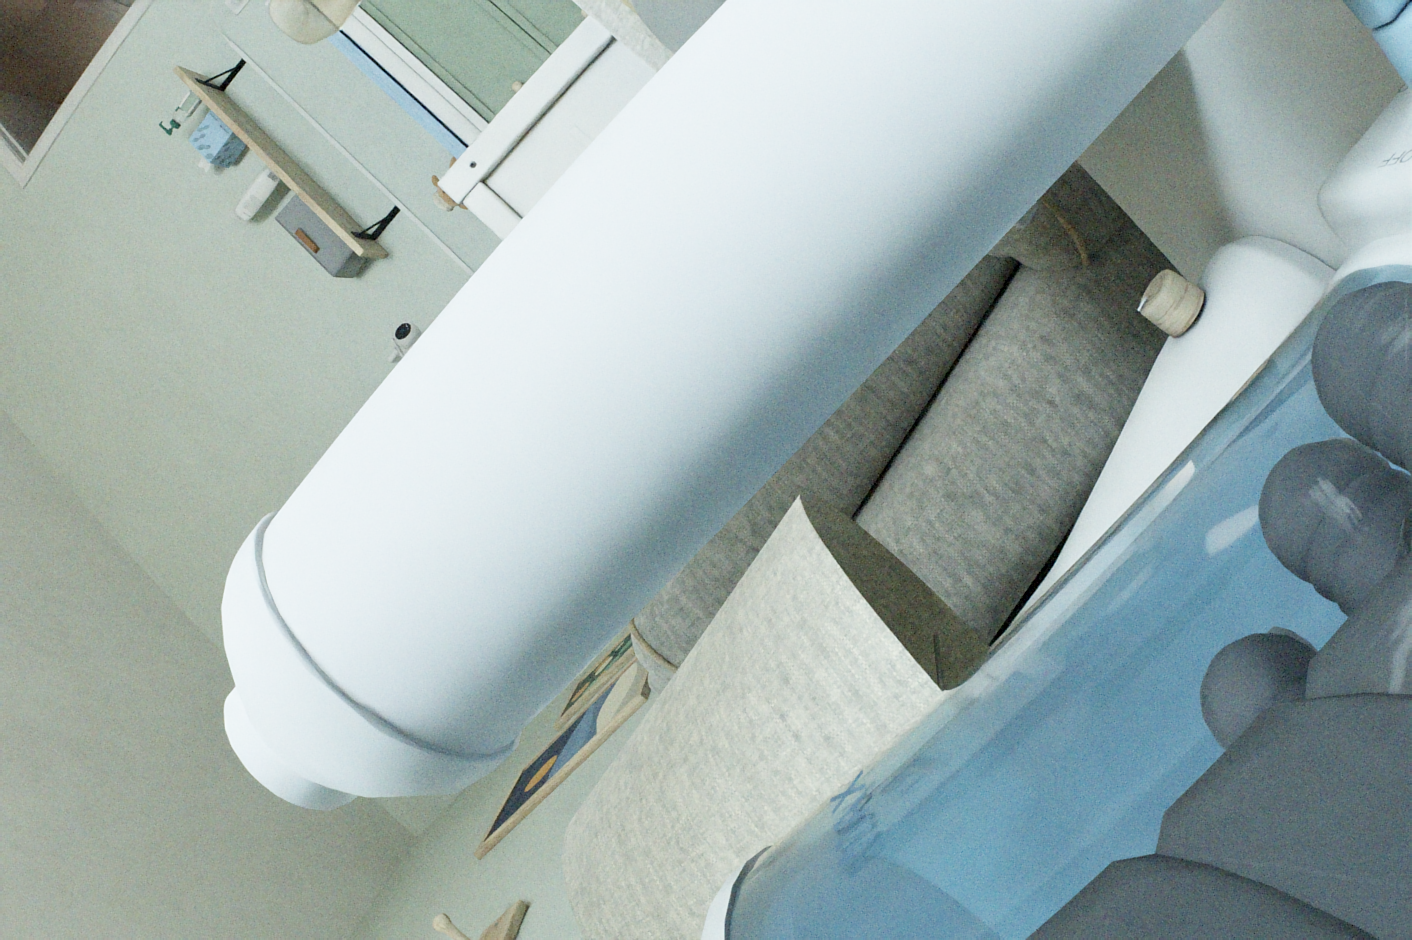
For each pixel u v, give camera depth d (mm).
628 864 360
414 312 2892
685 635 717
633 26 1199
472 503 126
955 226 123
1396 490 68
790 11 117
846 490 699
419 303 2887
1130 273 567
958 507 601
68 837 2090
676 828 348
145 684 2715
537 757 2292
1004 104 116
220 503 3037
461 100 2281
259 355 2950
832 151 116
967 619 609
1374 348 57
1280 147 287
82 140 2887
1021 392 590
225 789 2659
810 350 125
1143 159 392
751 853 326
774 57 117
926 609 507
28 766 2146
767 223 117
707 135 119
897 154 116
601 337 121
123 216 2916
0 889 1827
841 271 121
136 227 2918
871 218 118
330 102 2812
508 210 1378
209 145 2707
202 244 2910
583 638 139
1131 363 576
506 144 1361
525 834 1776
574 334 122
